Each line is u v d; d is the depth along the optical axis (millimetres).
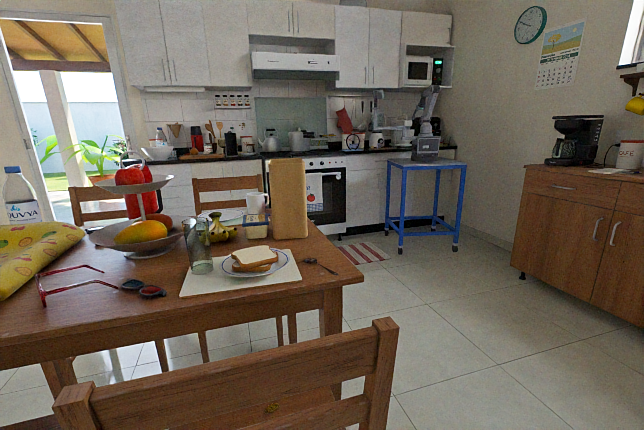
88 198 1547
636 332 1704
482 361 1525
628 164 1790
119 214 1597
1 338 590
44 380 1477
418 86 3181
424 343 1661
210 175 2681
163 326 728
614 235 1651
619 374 1426
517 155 2655
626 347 1593
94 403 312
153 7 2438
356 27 2928
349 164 3033
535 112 2462
